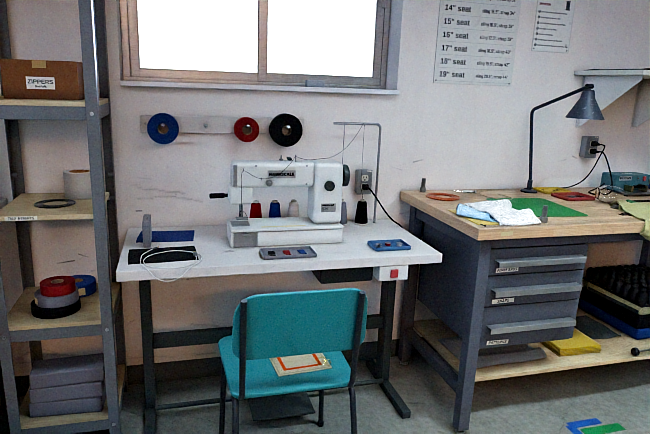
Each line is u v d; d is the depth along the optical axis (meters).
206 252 1.967
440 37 2.416
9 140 2.037
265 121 2.288
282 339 1.566
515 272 2.057
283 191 2.405
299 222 2.148
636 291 2.581
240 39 2.360
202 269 1.817
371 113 2.424
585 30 2.611
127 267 1.781
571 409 2.379
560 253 2.093
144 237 1.973
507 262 1.994
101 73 2.069
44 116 1.706
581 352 2.410
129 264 1.810
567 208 2.285
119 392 2.173
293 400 2.245
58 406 1.999
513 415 2.321
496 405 2.390
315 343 1.603
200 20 2.296
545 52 2.583
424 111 2.491
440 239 2.367
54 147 2.106
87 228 2.218
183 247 2.012
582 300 2.900
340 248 2.077
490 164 2.658
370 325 2.421
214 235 2.186
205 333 2.216
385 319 2.414
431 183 2.596
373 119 2.434
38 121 2.068
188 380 2.497
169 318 2.412
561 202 2.415
